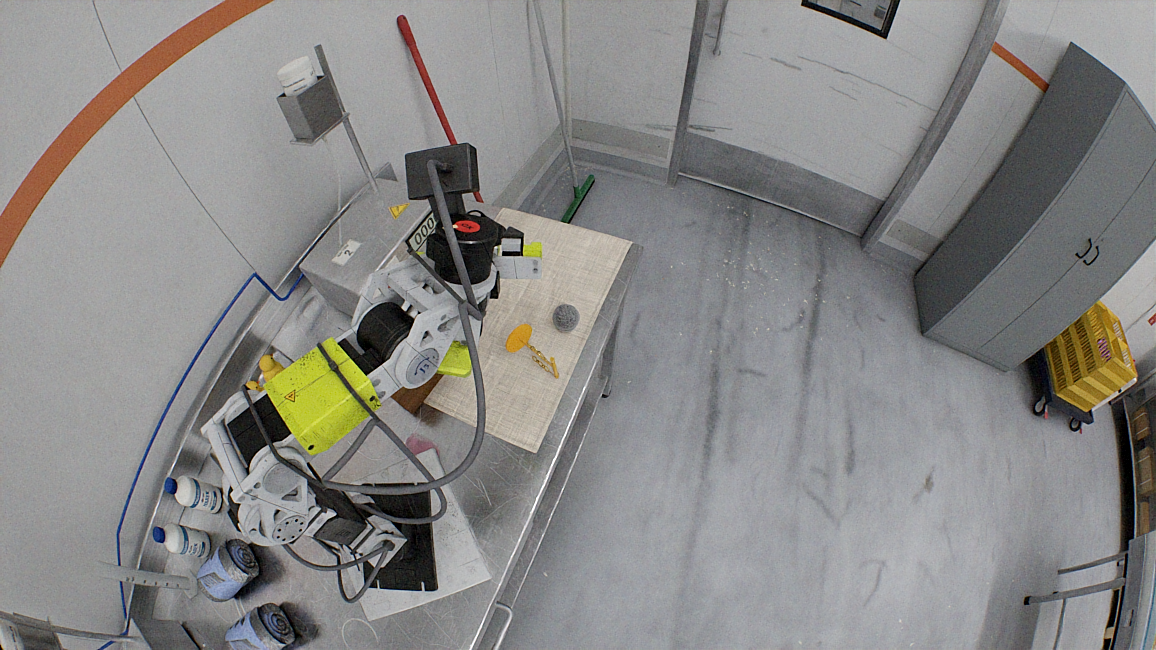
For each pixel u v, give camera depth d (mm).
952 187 1422
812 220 2165
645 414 1511
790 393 1549
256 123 555
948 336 1595
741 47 1536
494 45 1243
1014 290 1153
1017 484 1137
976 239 1319
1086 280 810
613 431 1473
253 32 441
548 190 2240
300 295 762
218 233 556
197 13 301
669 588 1134
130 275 365
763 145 1932
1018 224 993
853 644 908
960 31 892
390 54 828
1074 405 1136
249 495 182
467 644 424
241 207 596
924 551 1078
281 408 230
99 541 230
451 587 465
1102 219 594
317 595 433
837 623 978
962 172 1327
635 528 1264
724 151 2068
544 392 664
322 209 832
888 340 1690
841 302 1821
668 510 1299
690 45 1536
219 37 376
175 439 499
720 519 1271
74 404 240
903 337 1698
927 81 1185
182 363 517
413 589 450
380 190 746
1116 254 599
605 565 1187
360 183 932
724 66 1655
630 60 1715
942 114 1217
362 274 618
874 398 1516
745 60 1583
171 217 432
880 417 1461
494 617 907
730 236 2056
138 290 389
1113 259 625
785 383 1576
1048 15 455
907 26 1043
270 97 560
